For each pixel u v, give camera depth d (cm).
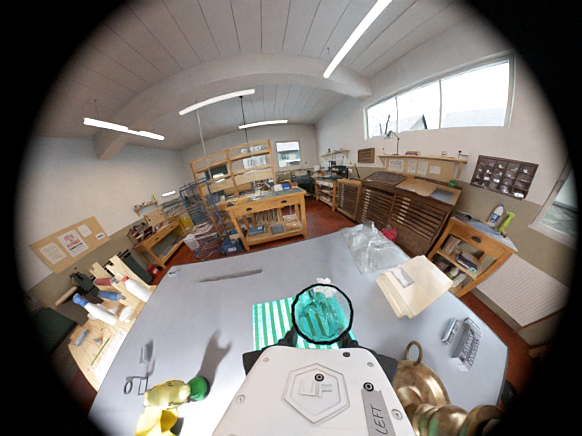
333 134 253.5
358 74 68.9
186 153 249.3
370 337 13.7
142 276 78.0
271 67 56.7
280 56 47.3
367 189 157.0
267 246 187.5
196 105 73.9
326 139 297.1
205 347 12.3
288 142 355.0
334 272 32.9
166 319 14.6
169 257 168.0
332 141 272.4
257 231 184.9
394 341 10.7
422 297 12.6
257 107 173.4
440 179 62.7
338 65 60.5
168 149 175.5
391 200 116.5
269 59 48.1
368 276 28.5
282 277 33.9
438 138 45.6
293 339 8.9
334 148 277.6
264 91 121.3
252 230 189.7
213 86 56.0
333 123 230.5
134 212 94.2
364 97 103.3
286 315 22.3
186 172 284.5
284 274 35.0
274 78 72.9
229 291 28.9
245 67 49.2
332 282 29.7
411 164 96.8
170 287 26.1
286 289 29.7
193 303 22.7
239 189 190.7
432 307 11.9
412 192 80.9
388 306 18.3
